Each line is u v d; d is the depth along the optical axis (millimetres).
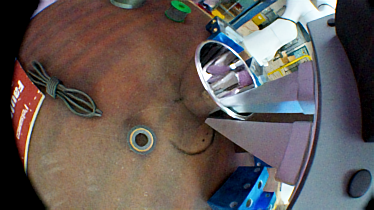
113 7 137
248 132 72
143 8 186
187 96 131
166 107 156
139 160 110
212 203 116
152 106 144
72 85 79
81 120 80
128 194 83
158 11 212
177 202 112
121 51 135
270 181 253
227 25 259
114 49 128
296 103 56
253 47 446
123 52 137
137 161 108
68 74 76
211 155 173
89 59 100
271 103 70
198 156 159
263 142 58
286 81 67
